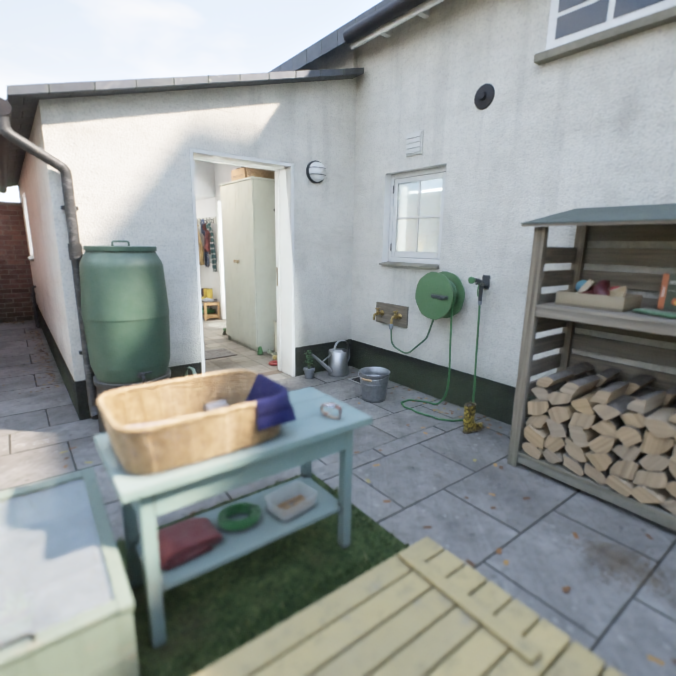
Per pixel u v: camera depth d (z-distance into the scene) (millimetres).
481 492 2309
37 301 6389
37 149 2605
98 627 1143
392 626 1236
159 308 2831
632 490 2086
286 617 1517
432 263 3685
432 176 3573
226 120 3378
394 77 3676
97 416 3089
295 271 4029
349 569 1726
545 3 2642
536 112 2766
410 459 2652
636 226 2374
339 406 1703
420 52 3429
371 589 1368
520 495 2288
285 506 1802
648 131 2309
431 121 3427
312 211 4020
